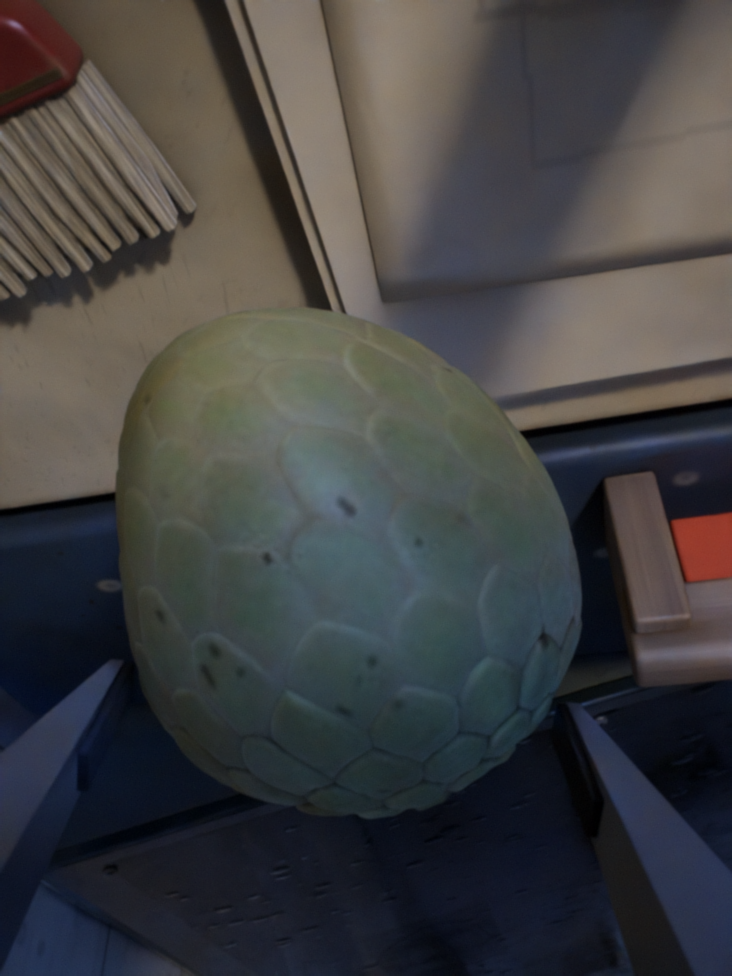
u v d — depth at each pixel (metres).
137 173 0.274
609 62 0.245
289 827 0.555
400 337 0.187
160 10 0.253
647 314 0.312
